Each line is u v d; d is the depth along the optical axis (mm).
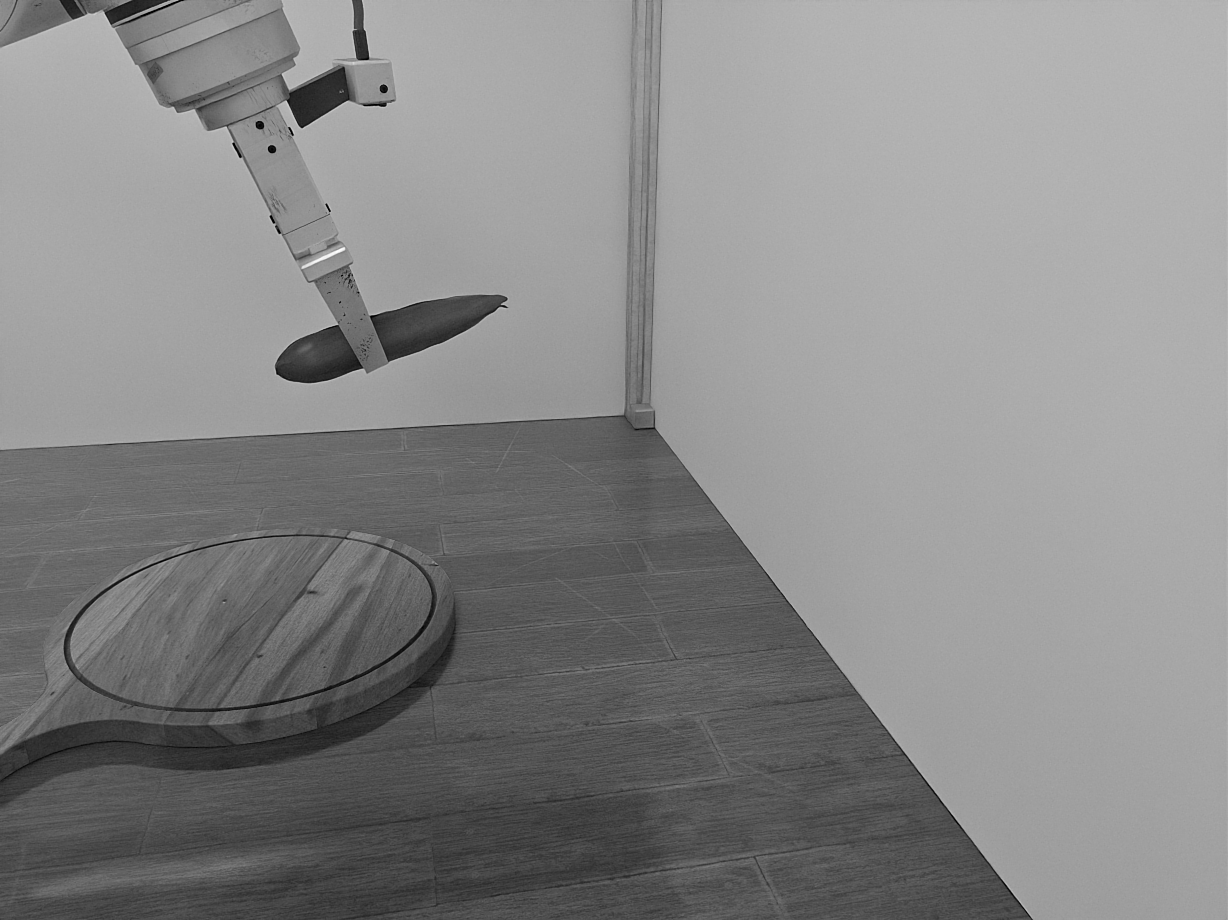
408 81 1231
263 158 646
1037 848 590
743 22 969
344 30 1197
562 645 873
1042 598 570
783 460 939
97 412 1291
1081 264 520
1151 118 467
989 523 617
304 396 1339
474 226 1307
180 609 880
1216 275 436
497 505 1146
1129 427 494
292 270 1280
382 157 1255
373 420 1369
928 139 657
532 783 706
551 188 1311
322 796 690
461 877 624
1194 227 446
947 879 628
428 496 1166
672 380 1294
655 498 1171
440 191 1283
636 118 1273
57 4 580
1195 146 443
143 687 771
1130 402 492
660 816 677
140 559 1011
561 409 1420
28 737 713
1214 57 430
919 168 670
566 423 1408
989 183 594
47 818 667
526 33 1239
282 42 627
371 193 1267
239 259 1262
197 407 1315
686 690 813
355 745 742
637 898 610
